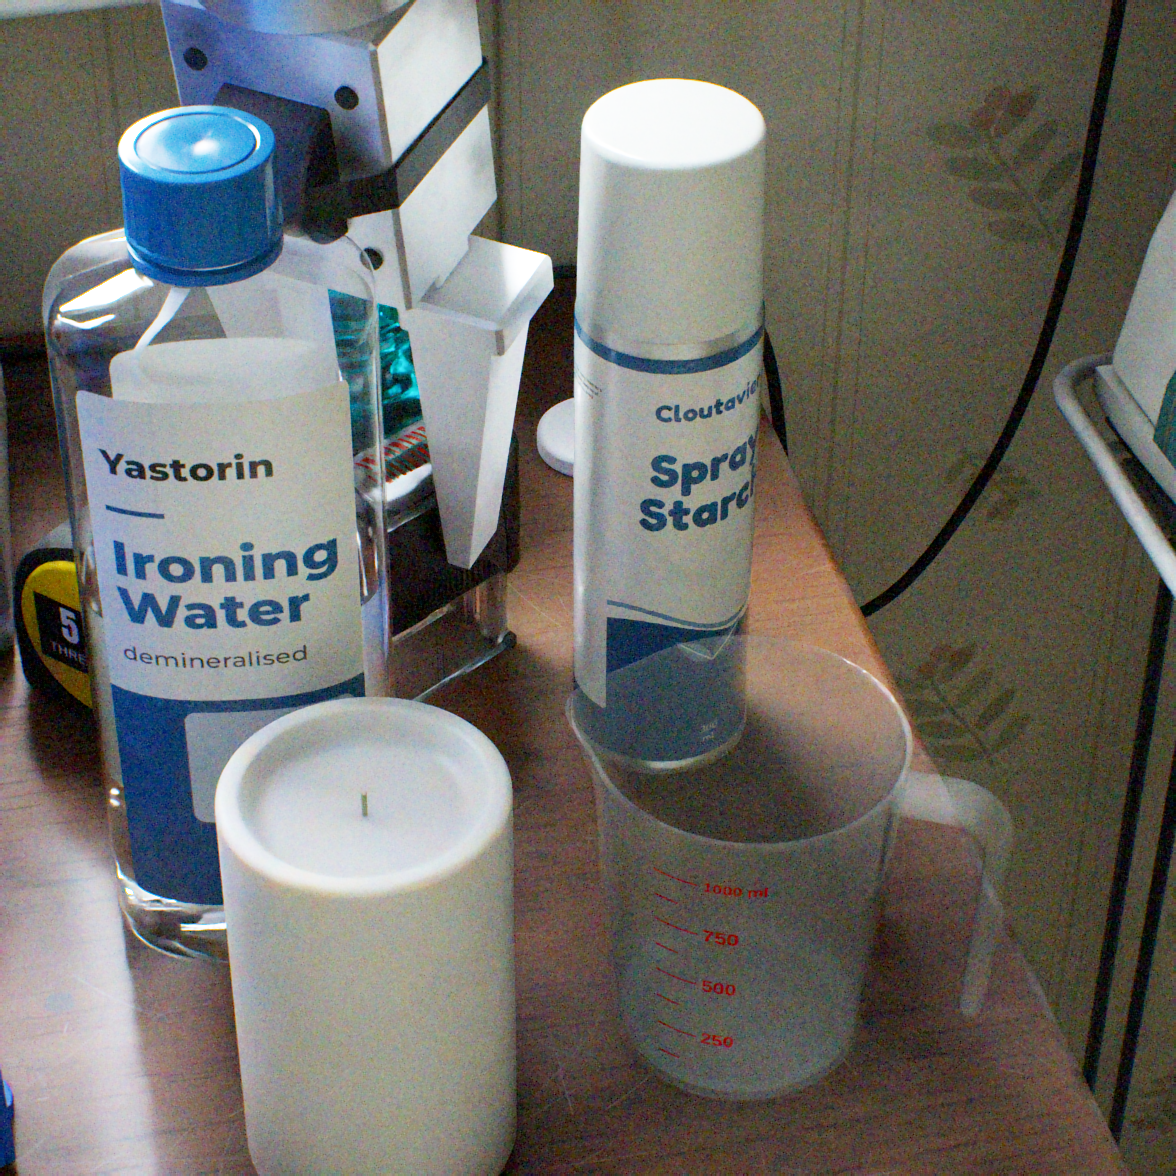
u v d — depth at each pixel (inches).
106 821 33.09
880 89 42.29
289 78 28.13
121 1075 30.11
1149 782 52.32
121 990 31.05
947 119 42.85
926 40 41.96
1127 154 43.94
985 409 46.31
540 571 36.70
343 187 28.36
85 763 33.85
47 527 37.35
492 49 40.50
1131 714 51.17
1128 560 48.95
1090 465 47.50
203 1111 29.74
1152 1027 56.48
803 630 35.82
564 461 38.14
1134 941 54.84
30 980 31.15
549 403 39.57
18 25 38.73
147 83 39.66
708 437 30.98
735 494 31.73
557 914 31.97
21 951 31.49
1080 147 43.67
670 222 29.33
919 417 46.11
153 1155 29.29
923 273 44.44
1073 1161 29.29
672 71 41.35
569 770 33.80
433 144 29.01
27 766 33.80
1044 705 50.57
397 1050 26.92
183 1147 29.37
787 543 37.18
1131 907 54.24
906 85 42.34
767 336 42.37
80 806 33.28
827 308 44.44
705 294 29.89
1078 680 50.38
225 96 28.48
